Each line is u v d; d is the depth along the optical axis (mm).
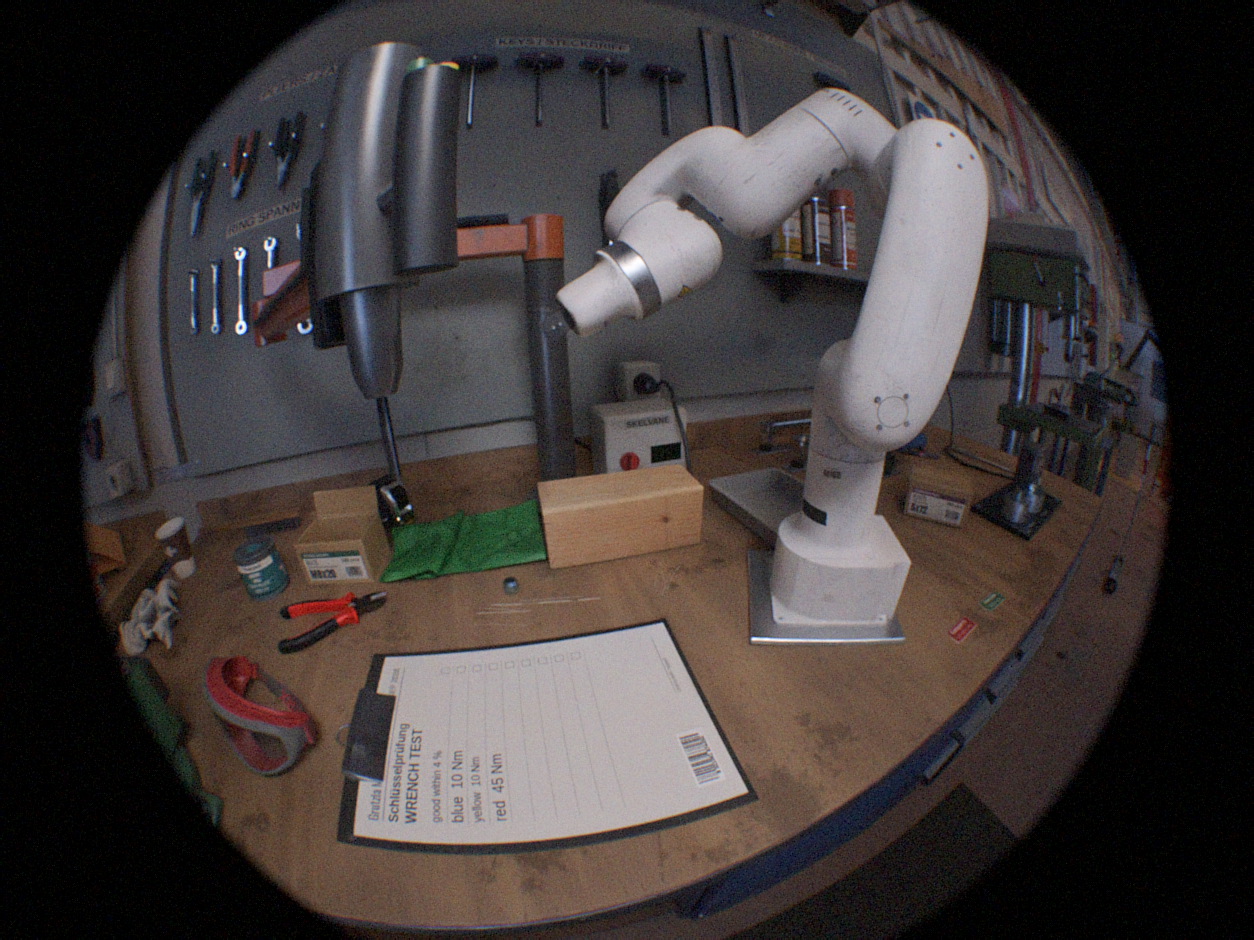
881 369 241
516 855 197
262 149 415
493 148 606
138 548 478
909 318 221
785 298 888
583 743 293
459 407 754
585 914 156
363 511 551
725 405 972
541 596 486
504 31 496
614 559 558
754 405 1000
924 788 772
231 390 566
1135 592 1007
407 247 154
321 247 176
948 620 376
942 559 487
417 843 189
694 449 958
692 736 296
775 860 367
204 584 433
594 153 668
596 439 717
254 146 402
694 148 307
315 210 191
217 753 189
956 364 1294
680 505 550
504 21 483
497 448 826
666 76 616
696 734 297
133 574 391
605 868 192
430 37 449
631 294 344
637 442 680
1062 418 934
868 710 295
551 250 554
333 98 138
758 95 707
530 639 416
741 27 615
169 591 333
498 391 770
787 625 403
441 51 476
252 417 601
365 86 137
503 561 540
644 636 414
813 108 254
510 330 740
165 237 382
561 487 560
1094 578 1308
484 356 740
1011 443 1257
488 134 591
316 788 209
